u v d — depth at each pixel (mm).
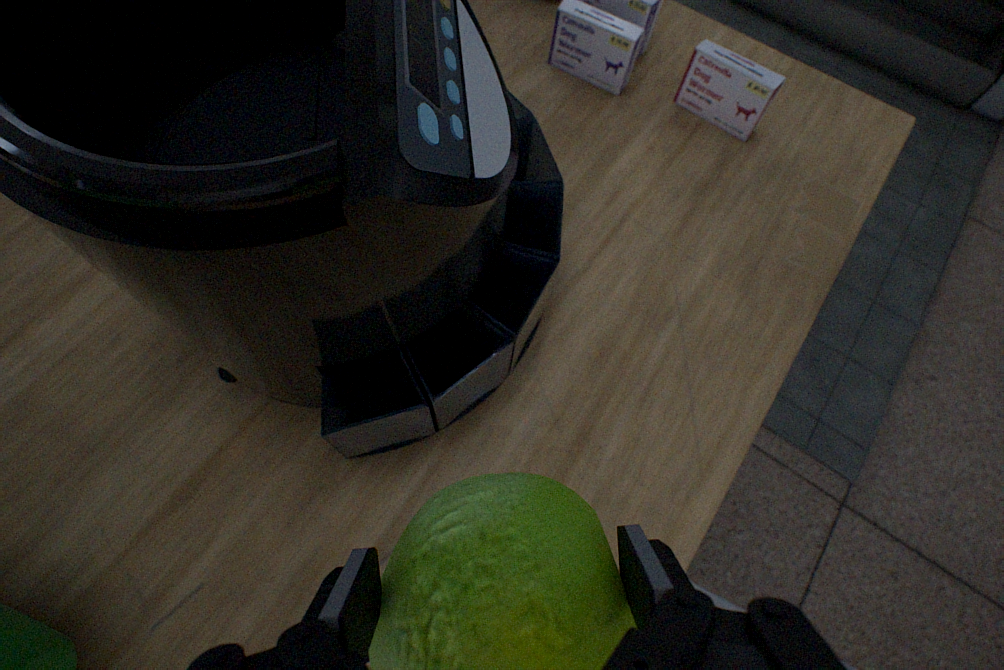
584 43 517
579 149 514
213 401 399
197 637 338
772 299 457
